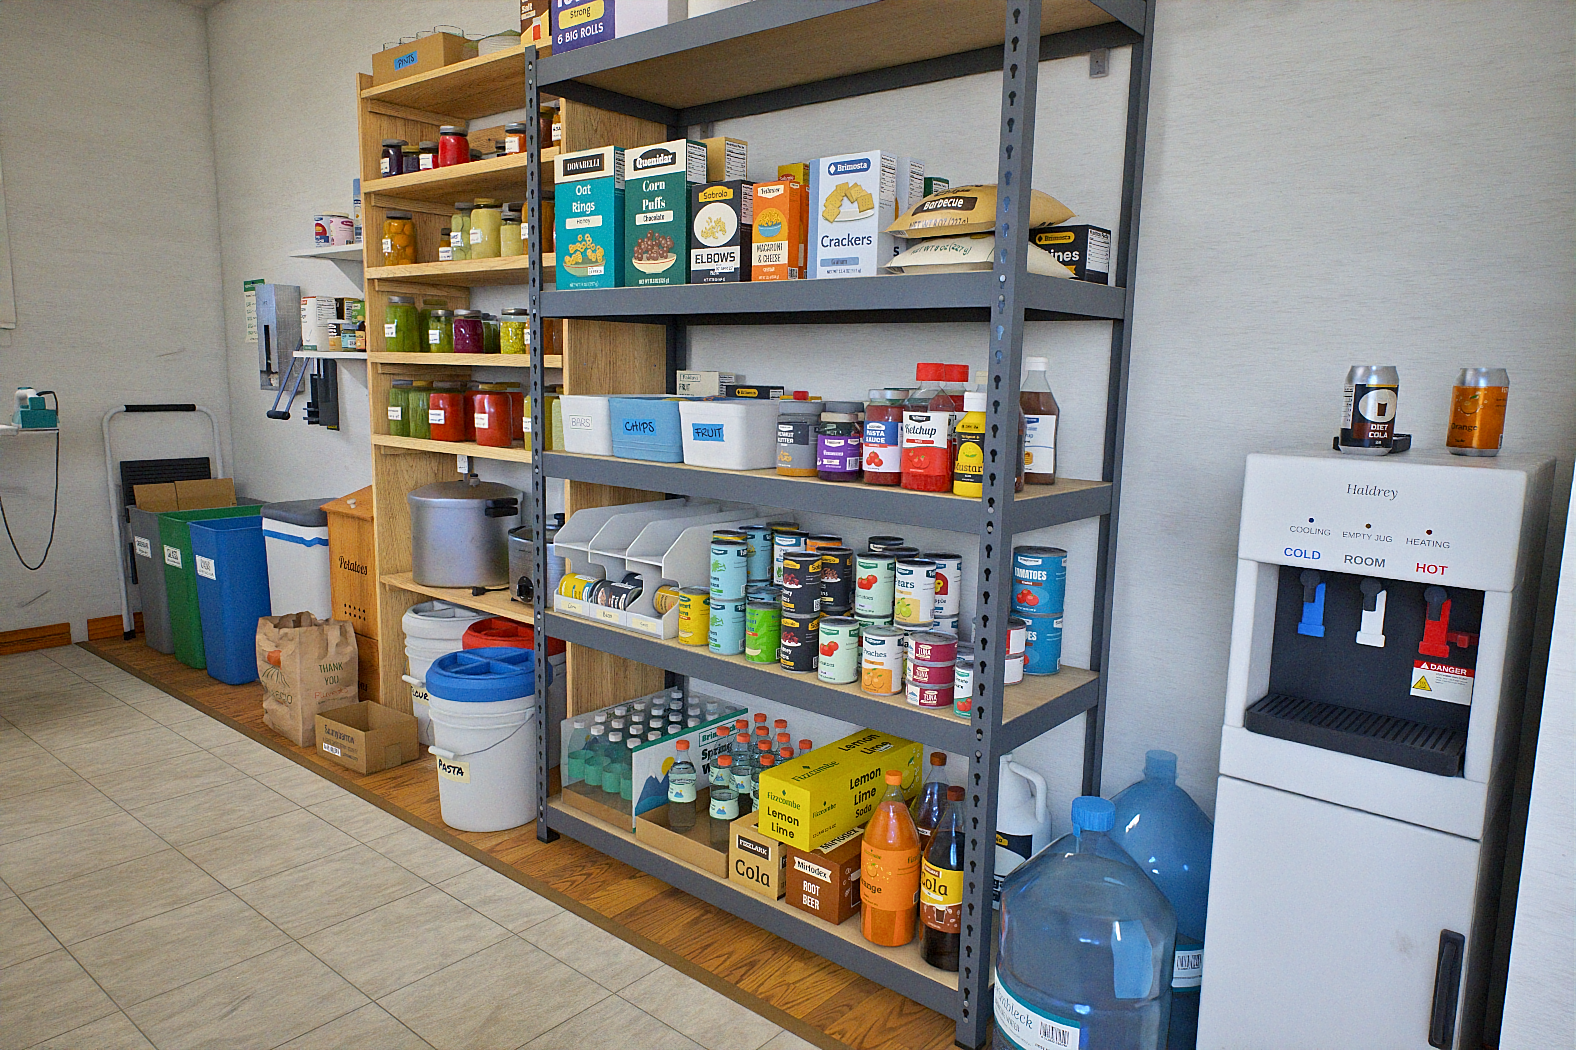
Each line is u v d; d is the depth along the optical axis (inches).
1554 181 61.41
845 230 72.39
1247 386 73.33
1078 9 73.47
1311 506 55.58
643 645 88.83
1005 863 81.14
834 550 82.13
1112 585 80.07
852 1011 75.54
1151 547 78.86
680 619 86.80
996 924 80.20
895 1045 71.87
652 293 83.83
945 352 88.57
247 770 117.07
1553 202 61.53
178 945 82.33
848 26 78.05
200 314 175.16
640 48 81.93
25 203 155.64
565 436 95.02
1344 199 68.37
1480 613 55.09
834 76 91.45
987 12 74.42
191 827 102.78
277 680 126.89
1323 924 57.35
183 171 170.92
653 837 91.52
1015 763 82.86
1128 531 79.88
